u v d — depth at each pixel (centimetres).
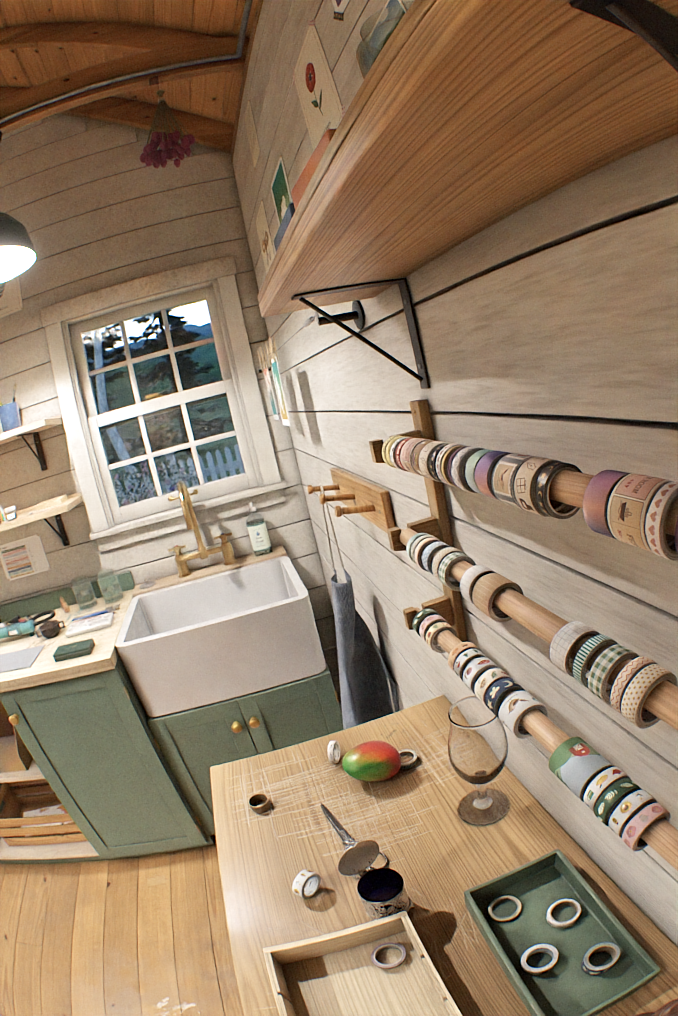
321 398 126.8
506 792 63.0
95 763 135.9
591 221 28.9
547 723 41.5
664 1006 13.2
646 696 25.6
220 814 69.5
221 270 175.8
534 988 29.9
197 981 93.8
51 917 113.1
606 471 27.9
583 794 33.5
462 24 10.8
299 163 88.4
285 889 53.1
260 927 46.7
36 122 142.0
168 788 142.6
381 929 42.1
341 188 26.5
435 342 58.9
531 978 31.5
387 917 42.6
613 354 31.9
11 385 163.8
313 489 123.4
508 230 38.3
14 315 159.1
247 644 145.4
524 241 36.9
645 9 7.1
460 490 63.7
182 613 181.2
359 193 27.8
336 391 110.6
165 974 95.5
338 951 41.6
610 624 39.5
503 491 36.9
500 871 49.4
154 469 186.3
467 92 16.0
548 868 46.8
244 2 85.6
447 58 13.1
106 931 111.5
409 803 65.9
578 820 49.2
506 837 54.7
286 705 152.4
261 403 188.4
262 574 186.4
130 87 100.7
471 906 42.5
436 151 22.5
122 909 123.3
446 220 36.8
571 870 43.0
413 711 88.3
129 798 140.6
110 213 161.7
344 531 142.8
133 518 186.7
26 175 147.5
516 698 45.8
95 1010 72.1
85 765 135.2
